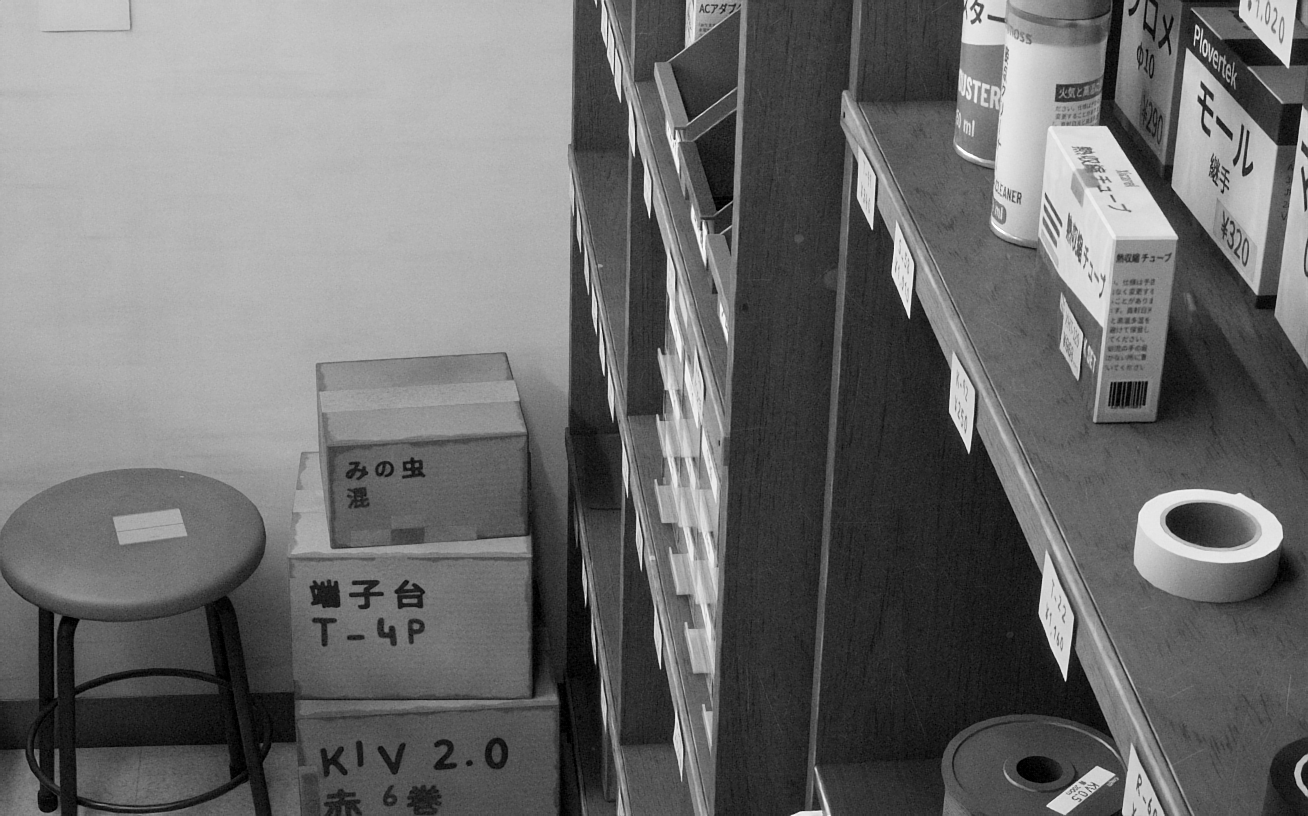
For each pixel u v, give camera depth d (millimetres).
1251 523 1071
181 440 3076
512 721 2962
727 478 1687
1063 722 1635
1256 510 1078
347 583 2878
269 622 3203
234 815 3141
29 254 2945
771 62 1561
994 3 1407
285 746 3275
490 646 2927
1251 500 1085
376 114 2922
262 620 3201
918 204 1400
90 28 2832
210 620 3066
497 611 2907
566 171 2981
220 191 2940
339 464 2826
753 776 1796
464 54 2903
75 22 2826
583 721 3174
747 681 1759
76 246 2948
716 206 1952
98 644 3189
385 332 3045
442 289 3029
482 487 2873
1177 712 977
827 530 1668
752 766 1792
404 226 2988
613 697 2618
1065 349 1227
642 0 2203
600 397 3088
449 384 2947
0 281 2956
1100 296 1165
